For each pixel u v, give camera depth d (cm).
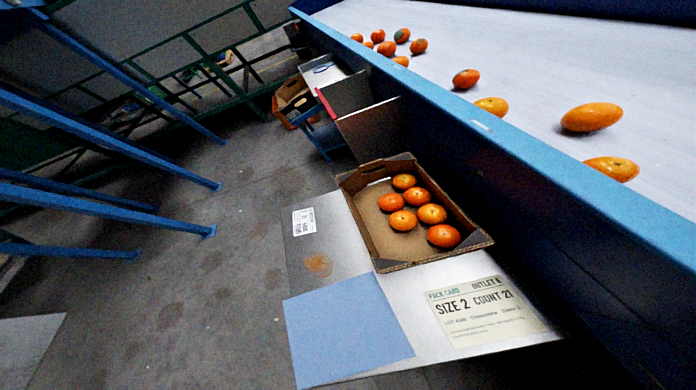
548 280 31.1
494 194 31.9
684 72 33.8
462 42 62.7
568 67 42.5
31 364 140.8
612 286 20.8
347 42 64.1
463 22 71.2
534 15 59.5
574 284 26.1
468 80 45.2
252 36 179.6
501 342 31.3
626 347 23.7
